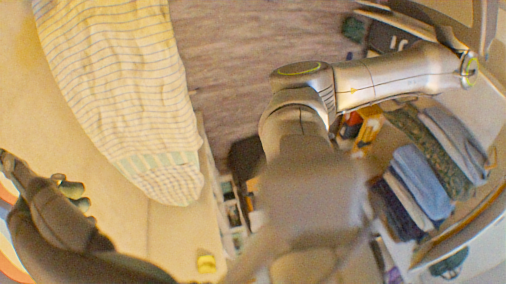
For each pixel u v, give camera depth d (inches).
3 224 4.34
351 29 49.23
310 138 6.49
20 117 9.27
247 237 77.45
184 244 30.71
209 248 30.24
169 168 26.67
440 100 42.82
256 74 57.13
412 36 36.34
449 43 8.84
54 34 10.38
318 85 9.72
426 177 43.96
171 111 20.56
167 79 17.76
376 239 3.59
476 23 4.66
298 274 2.85
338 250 3.15
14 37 6.48
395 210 49.89
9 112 7.58
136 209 31.28
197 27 43.22
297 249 3.31
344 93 10.95
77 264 1.99
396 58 10.07
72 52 12.51
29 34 8.90
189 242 31.03
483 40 4.84
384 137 74.08
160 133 22.16
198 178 29.88
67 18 10.16
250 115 67.54
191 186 30.90
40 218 2.08
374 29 49.39
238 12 43.15
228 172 86.70
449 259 27.82
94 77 15.09
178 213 35.47
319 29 51.02
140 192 35.10
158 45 15.37
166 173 27.28
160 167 26.06
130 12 12.54
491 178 22.93
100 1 10.75
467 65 8.10
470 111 31.26
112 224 22.30
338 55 58.87
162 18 14.03
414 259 44.37
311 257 3.08
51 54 11.39
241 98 61.76
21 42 7.89
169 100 19.41
